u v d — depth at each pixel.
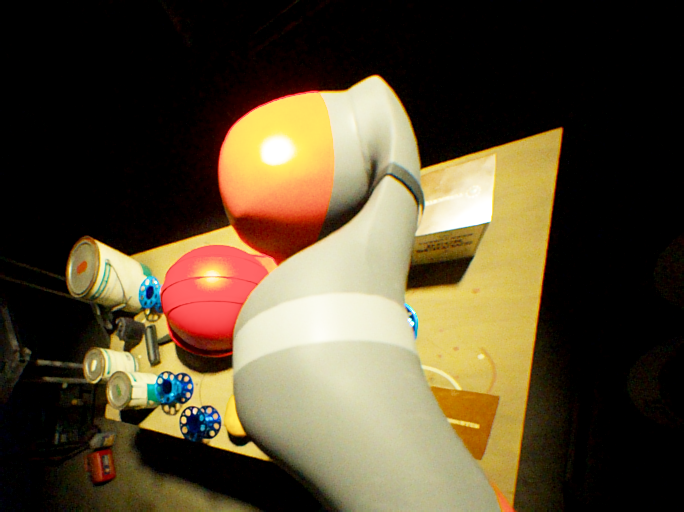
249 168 0.233
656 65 0.762
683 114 0.736
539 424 0.875
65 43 2.020
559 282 0.856
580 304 0.831
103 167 2.344
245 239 0.283
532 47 0.899
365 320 0.163
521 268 0.397
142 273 0.812
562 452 0.846
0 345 1.147
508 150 0.407
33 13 1.863
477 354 0.422
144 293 0.788
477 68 0.976
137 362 0.890
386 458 0.141
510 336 0.402
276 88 1.426
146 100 2.031
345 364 0.154
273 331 0.179
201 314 0.513
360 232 0.185
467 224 0.350
